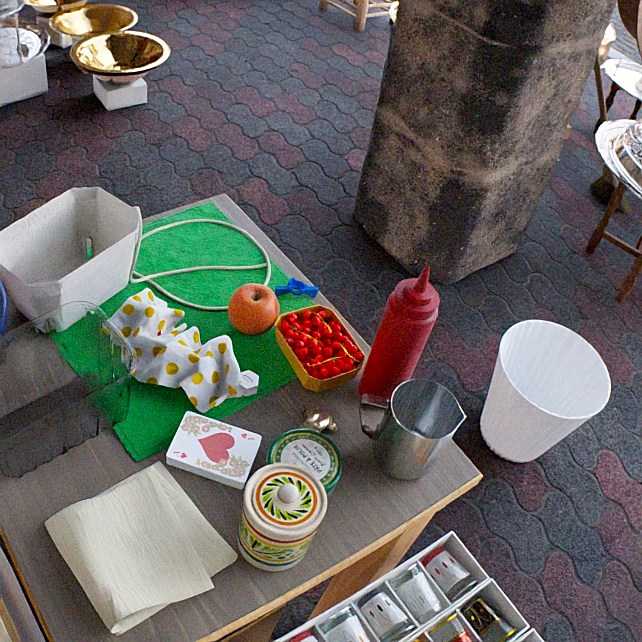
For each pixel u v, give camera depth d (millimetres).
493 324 1781
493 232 1794
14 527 675
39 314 804
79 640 599
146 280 908
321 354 819
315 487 609
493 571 1307
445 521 1390
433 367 1677
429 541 1359
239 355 829
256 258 946
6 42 2520
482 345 1732
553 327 1430
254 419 771
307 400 790
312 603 1276
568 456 1495
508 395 1345
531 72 1355
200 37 2940
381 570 914
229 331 854
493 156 1545
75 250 921
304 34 3011
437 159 1626
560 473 1464
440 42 1448
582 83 1493
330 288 1855
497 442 1469
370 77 2733
